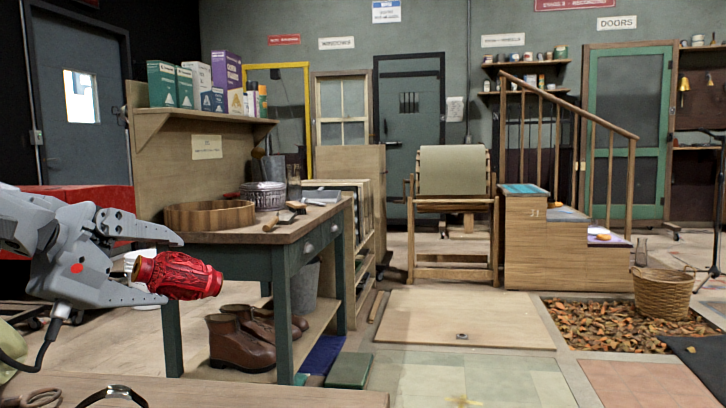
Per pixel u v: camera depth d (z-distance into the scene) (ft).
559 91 18.802
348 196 9.260
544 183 19.895
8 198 0.934
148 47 17.792
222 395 1.667
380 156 12.821
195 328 9.869
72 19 14.370
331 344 8.903
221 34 21.365
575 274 11.527
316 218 6.676
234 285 12.823
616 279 11.385
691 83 18.466
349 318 9.583
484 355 8.332
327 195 8.819
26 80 12.617
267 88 21.339
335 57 20.663
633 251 13.027
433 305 10.735
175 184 6.603
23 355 1.962
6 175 12.043
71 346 9.115
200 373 6.340
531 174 19.934
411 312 10.329
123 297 1.178
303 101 21.146
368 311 10.621
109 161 16.169
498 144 18.415
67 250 1.048
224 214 5.852
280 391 1.685
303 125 21.288
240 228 5.954
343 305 9.186
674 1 18.263
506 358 8.199
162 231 1.309
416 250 16.415
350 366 7.725
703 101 18.479
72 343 9.254
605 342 9.057
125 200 11.459
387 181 19.331
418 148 18.944
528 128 19.735
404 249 16.609
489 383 7.374
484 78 19.765
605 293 11.465
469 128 20.124
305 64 19.436
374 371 7.844
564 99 19.362
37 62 13.318
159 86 5.677
